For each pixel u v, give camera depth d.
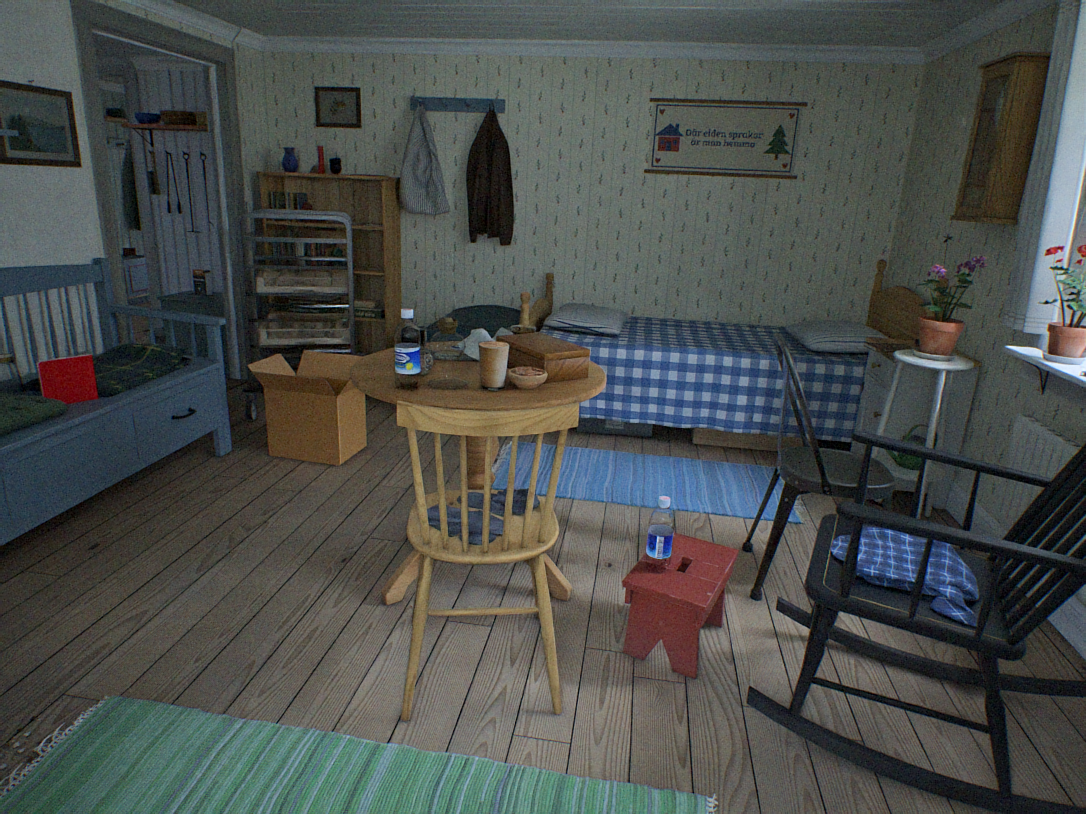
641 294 4.415
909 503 3.128
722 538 2.732
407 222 4.515
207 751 1.605
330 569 2.391
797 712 1.693
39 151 2.832
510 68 4.149
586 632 2.113
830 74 3.897
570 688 1.872
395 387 1.939
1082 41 2.165
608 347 3.563
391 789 1.528
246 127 4.273
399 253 4.538
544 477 3.218
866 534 1.854
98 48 4.195
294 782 1.533
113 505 2.772
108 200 3.214
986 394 2.844
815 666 1.651
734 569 2.508
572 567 2.473
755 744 1.707
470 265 4.533
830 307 4.260
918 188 3.762
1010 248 2.752
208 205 4.694
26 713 1.696
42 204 2.879
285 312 4.538
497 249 4.475
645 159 4.180
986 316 2.899
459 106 4.240
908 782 1.600
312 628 2.073
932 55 3.676
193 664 1.895
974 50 3.217
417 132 4.223
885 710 1.839
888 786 1.598
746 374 3.471
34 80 2.788
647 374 3.547
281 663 1.917
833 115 3.955
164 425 2.865
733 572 2.488
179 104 4.524
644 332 3.994
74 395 2.532
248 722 1.697
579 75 4.102
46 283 2.867
